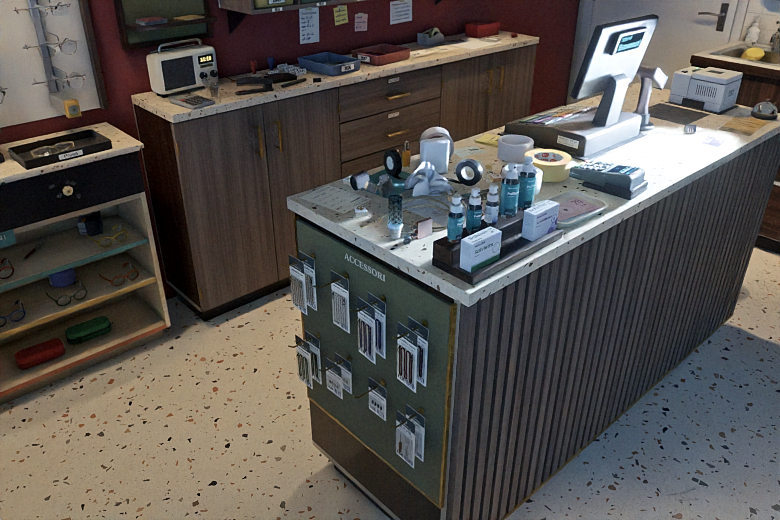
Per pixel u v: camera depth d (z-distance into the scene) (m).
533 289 1.406
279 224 2.746
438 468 1.506
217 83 2.605
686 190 1.802
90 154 2.124
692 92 2.303
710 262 2.194
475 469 1.552
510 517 1.889
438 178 1.649
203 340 2.639
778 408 2.287
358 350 1.600
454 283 1.267
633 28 1.802
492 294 1.310
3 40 2.093
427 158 1.712
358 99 2.788
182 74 2.427
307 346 1.683
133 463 2.065
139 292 2.721
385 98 2.891
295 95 2.548
